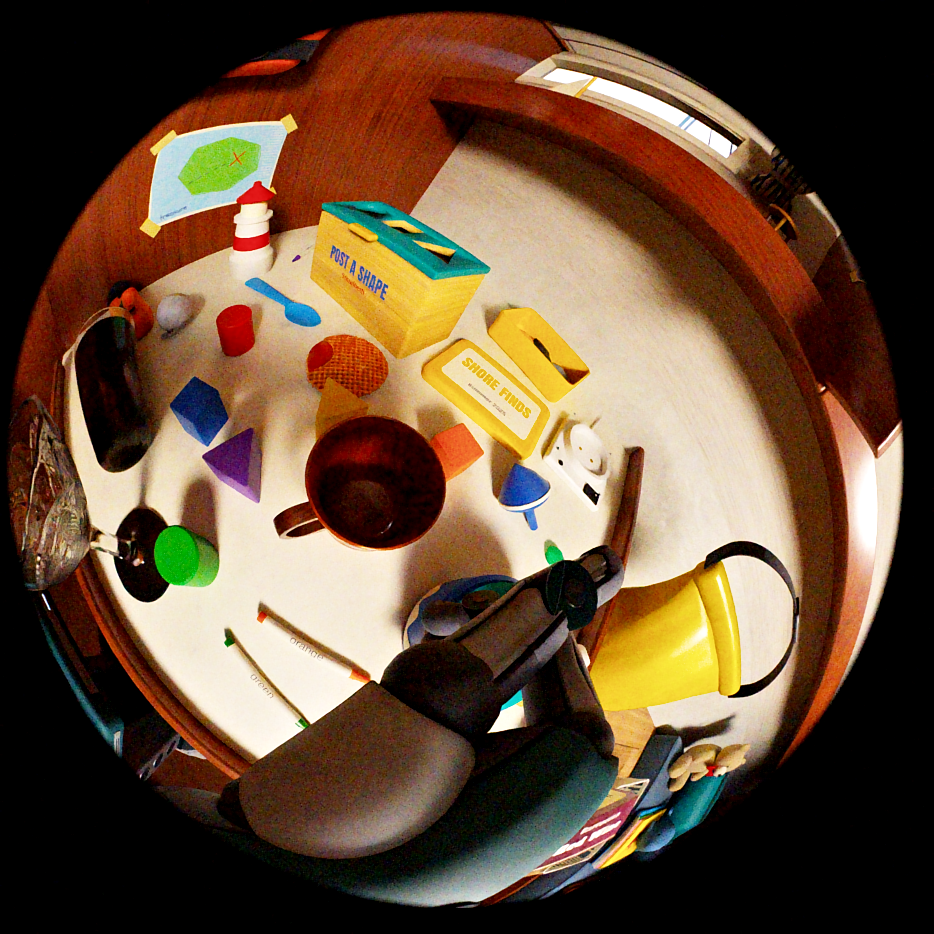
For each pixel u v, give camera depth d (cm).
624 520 31.9
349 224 19.5
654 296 31.6
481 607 8.6
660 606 21.1
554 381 35.3
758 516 26.9
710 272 22.8
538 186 33.7
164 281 18.2
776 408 21.8
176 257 18.1
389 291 23.7
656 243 26.8
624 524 31.3
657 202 21.7
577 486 31.1
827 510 13.8
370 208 24.0
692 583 19.0
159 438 14.4
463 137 34.3
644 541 42.7
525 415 32.3
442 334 31.8
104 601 6.0
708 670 15.9
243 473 14.2
